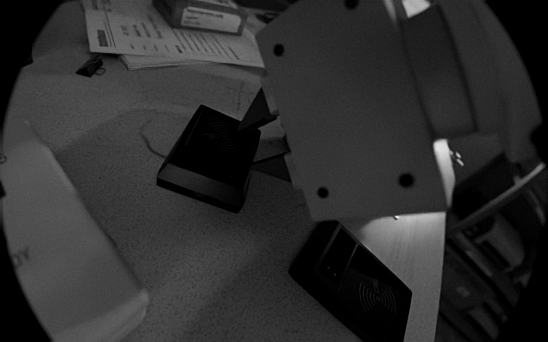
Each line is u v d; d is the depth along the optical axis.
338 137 0.116
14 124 0.106
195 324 0.145
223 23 0.404
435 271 0.280
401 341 0.183
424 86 0.083
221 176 0.201
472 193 1.383
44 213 0.083
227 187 0.197
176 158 0.192
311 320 0.178
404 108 0.093
